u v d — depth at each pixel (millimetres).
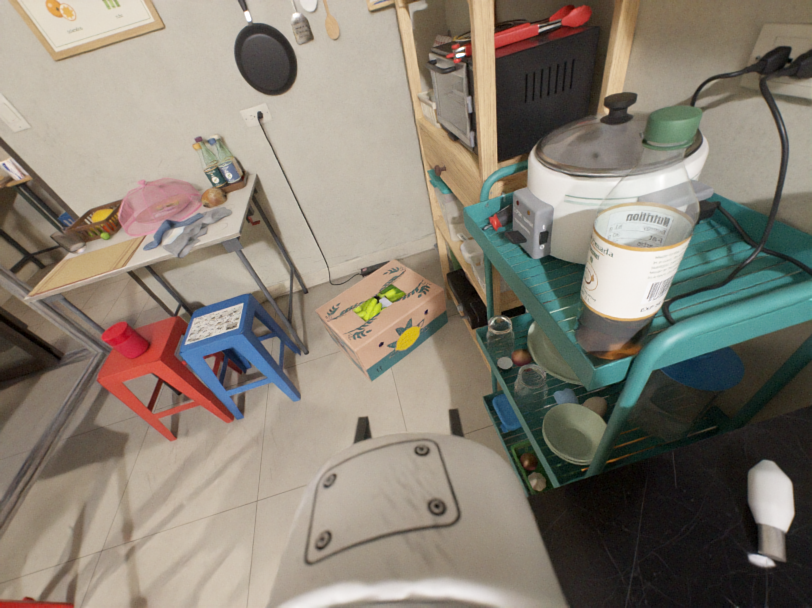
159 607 1071
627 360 369
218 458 1406
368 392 1473
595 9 676
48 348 2112
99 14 1193
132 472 1450
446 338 1592
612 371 378
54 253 3382
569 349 410
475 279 1117
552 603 68
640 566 265
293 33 1341
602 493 304
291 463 1318
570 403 698
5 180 2736
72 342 2289
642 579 259
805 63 387
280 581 82
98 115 1378
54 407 1859
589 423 686
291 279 1860
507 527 84
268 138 1559
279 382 1432
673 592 251
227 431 1492
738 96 484
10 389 2067
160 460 1462
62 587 1179
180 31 1270
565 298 501
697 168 420
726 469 296
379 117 1600
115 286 2743
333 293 2033
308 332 1835
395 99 1566
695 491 290
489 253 598
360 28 1375
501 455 1168
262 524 1181
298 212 1815
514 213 561
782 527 249
